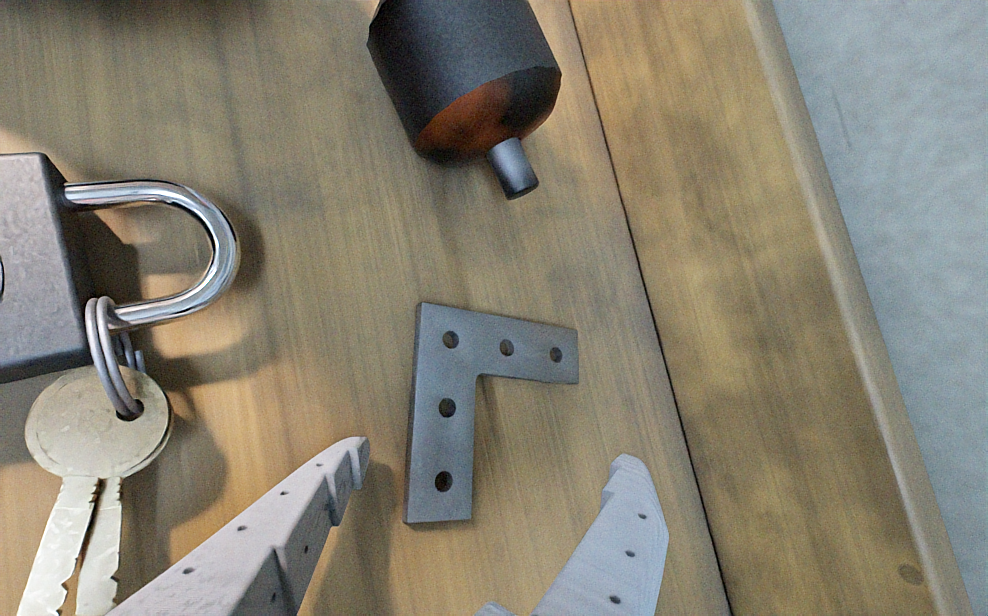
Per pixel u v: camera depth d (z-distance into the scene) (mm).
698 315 181
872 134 146
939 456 141
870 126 146
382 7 125
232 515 109
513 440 152
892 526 138
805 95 159
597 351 180
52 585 82
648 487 97
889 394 142
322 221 135
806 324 150
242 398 115
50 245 88
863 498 143
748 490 172
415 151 147
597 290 187
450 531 134
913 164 139
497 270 164
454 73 121
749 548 174
